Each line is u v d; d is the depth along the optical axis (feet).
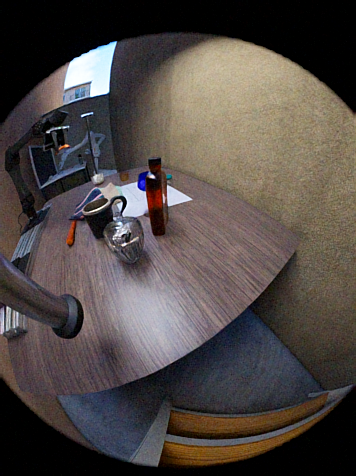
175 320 0.756
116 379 0.466
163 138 2.996
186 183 2.358
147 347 0.632
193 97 1.507
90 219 1.071
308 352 1.499
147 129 3.378
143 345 0.638
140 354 0.598
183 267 1.037
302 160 0.949
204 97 1.366
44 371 0.315
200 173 2.618
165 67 1.092
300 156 0.941
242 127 1.336
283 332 2.163
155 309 0.803
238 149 1.635
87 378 0.422
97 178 2.477
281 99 0.570
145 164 4.721
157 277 0.971
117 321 0.727
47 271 0.937
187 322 0.748
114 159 9.314
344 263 0.867
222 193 2.068
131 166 6.327
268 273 0.986
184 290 0.902
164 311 0.795
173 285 0.928
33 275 0.877
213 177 2.383
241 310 0.789
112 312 0.766
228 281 0.948
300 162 0.987
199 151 2.306
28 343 0.407
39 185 3.640
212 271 1.012
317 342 1.311
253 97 0.833
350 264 0.774
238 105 1.102
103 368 0.500
